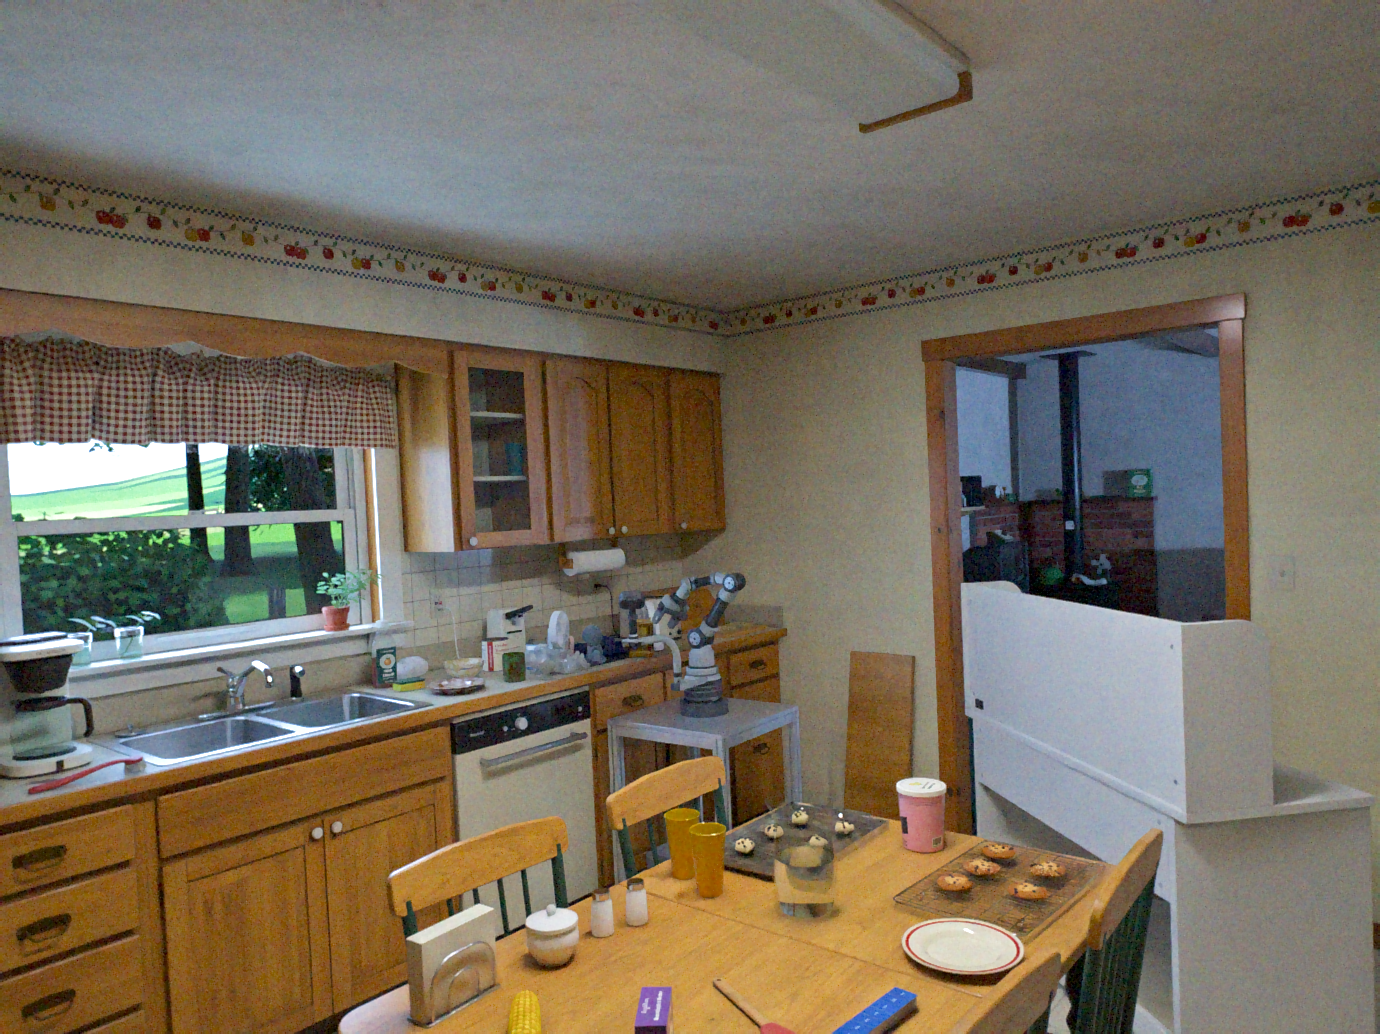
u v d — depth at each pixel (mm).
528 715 3315
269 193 2708
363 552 3589
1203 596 7474
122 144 2313
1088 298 3551
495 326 3572
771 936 1709
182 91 2042
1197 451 7450
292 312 2971
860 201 3024
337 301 3086
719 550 4729
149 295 2656
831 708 4359
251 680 3183
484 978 1554
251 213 2878
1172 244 3361
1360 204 3012
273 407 3238
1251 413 3233
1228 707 2261
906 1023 1412
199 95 2065
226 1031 2525
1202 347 6783
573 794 3475
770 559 4534
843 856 2061
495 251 3425
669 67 2029
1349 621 3086
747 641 4251
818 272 3968
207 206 2779
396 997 1552
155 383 2922
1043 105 2321
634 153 2521
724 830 1892
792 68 1867
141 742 2785
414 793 2967
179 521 3098
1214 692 2255
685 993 1525
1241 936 2323
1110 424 7851
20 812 2161
